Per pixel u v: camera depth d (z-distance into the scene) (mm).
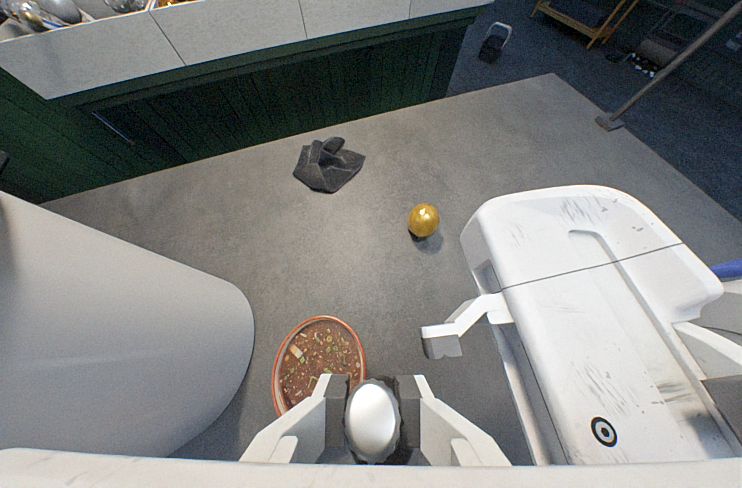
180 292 203
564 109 555
